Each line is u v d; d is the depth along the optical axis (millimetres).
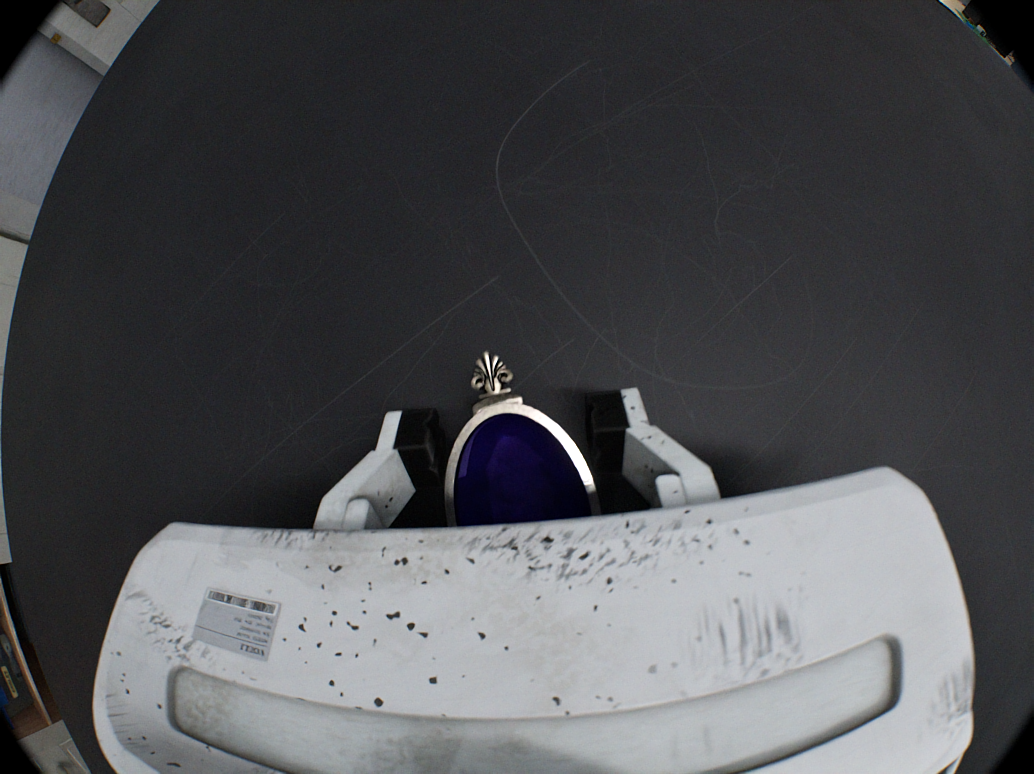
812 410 135
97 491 169
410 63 157
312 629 69
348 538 85
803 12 138
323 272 156
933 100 127
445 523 147
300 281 157
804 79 138
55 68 229
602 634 65
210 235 164
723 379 139
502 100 152
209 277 163
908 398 130
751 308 139
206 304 162
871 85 133
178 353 163
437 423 128
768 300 138
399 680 62
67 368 177
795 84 139
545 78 150
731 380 139
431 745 55
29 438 185
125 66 199
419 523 148
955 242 127
